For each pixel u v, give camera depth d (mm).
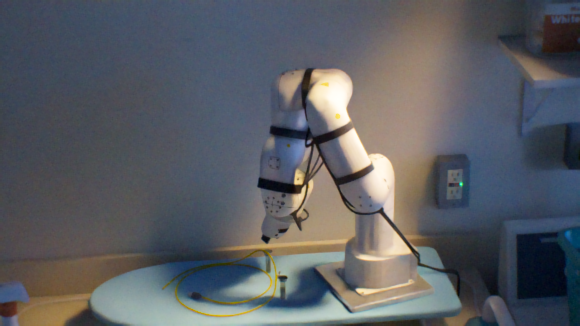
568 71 2450
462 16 2634
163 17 2563
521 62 2503
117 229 2751
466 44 2662
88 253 2768
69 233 2742
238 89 2647
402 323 2652
